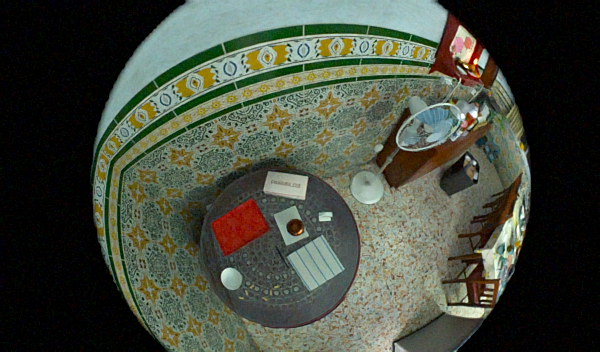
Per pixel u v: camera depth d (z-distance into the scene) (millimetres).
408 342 974
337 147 1327
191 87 464
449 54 548
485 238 1091
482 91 1203
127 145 451
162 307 471
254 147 946
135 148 500
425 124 744
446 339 645
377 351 1071
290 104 768
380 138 1465
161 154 639
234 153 916
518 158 1241
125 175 552
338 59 613
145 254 560
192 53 357
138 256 494
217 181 1081
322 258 817
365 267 1458
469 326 546
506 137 1487
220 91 548
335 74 688
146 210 700
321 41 510
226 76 503
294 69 598
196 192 1076
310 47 524
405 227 1608
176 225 989
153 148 579
